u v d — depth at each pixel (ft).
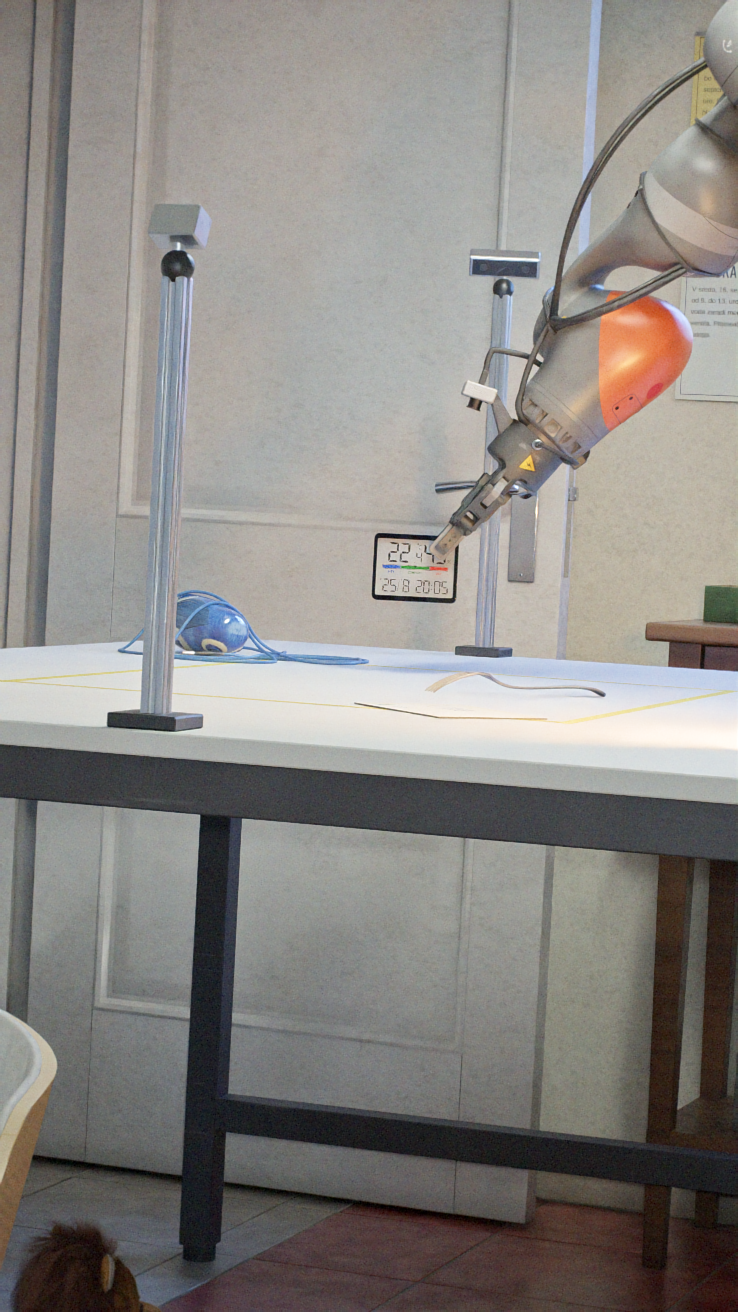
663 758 8.371
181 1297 13.489
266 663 12.070
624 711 10.285
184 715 8.474
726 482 15.355
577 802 8.035
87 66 15.808
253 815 8.326
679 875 14.333
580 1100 15.685
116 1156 15.889
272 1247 14.491
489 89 15.046
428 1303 13.605
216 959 14.046
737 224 11.391
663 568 15.473
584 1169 13.514
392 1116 13.856
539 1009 15.067
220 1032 14.061
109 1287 11.563
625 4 15.467
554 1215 15.428
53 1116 16.015
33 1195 15.273
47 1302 11.580
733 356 15.314
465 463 15.130
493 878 15.103
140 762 8.429
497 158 15.051
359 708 9.755
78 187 15.843
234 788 8.342
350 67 15.297
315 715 9.334
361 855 15.370
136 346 15.772
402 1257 14.405
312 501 15.436
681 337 11.721
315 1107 13.970
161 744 8.372
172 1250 14.311
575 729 9.316
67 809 15.946
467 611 15.122
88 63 15.806
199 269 15.621
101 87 15.782
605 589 15.576
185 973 15.738
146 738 8.385
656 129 15.430
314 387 15.406
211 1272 13.944
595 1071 15.655
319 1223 14.995
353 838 15.384
